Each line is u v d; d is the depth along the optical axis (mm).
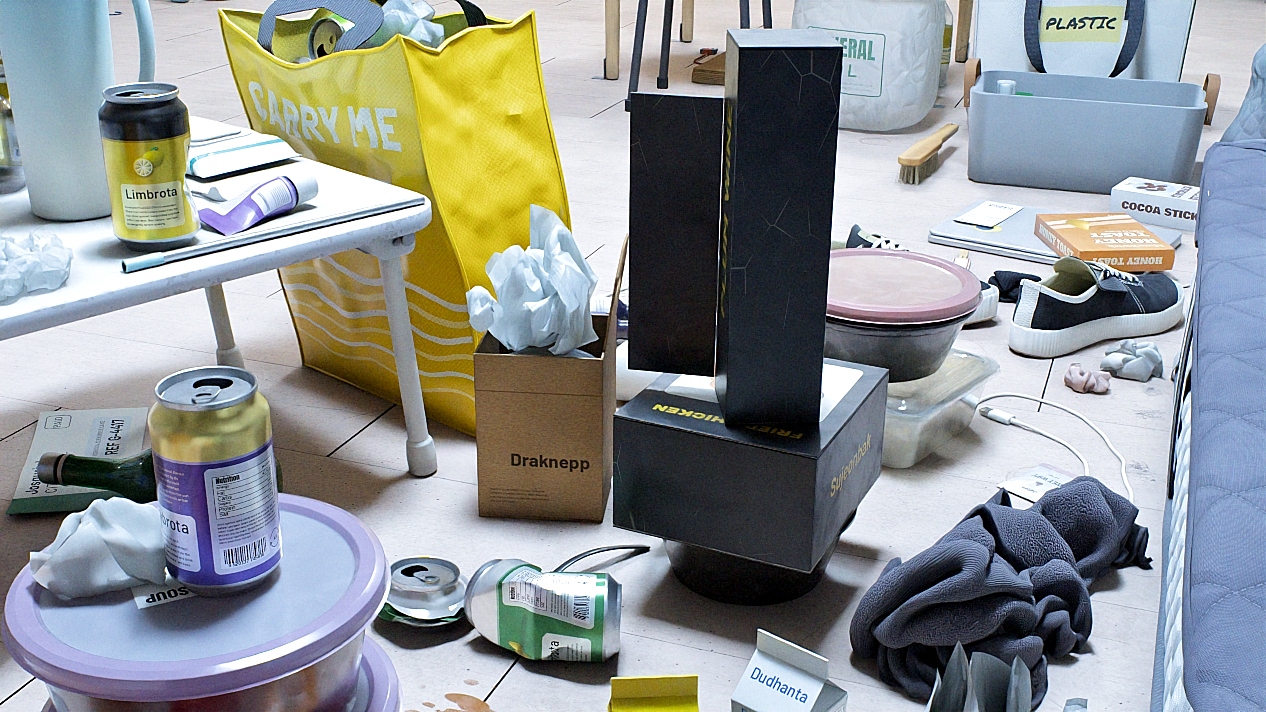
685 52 3450
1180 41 2500
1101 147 2285
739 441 1071
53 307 1017
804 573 1155
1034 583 1115
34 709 1030
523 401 1253
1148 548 1259
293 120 1446
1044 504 1198
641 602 1169
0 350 1656
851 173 2425
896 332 1352
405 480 1364
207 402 797
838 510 1129
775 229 1037
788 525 1077
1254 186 1362
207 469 792
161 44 3473
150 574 833
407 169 1358
